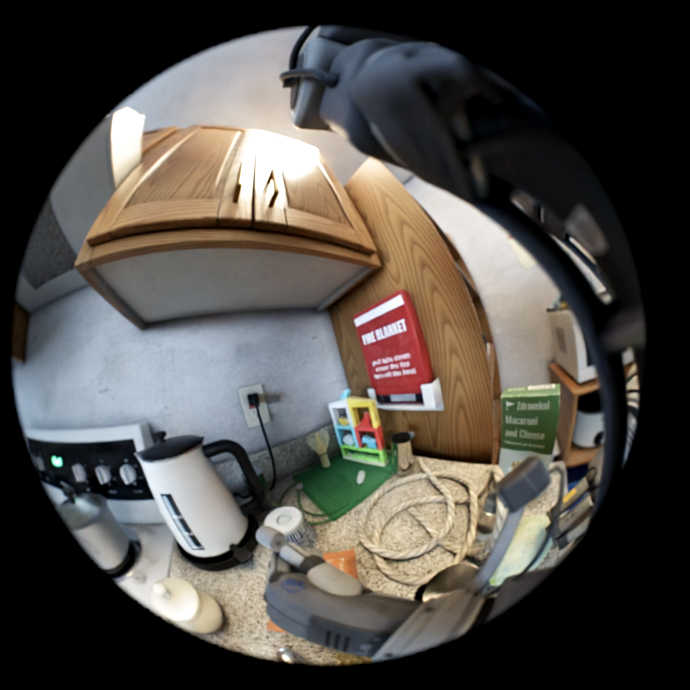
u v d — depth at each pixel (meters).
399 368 0.359
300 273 0.357
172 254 0.164
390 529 0.153
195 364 0.354
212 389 0.365
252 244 0.204
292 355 0.517
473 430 0.247
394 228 0.341
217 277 0.269
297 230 0.231
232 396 0.391
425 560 0.074
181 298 0.276
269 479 0.357
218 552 0.090
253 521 0.188
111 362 0.201
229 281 0.298
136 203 0.081
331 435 0.497
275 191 0.177
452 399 0.292
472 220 0.612
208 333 0.390
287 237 0.234
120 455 0.129
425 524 0.132
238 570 0.077
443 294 0.286
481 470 0.182
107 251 0.069
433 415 0.332
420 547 0.093
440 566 0.055
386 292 0.405
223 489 0.180
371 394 0.434
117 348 0.219
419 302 0.336
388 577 0.067
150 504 0.123
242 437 0.374
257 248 0.216
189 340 0.356
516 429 0.119
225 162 0.178
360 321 0.441
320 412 0.519
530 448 0.090
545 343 0.406
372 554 0.113
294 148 0.328
